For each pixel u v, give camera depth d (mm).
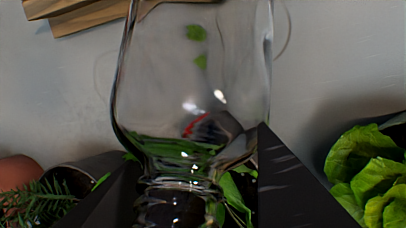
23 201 399
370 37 381
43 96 572
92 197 104
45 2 454
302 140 434
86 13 485
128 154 357
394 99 387
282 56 420
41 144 598
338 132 416
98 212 100
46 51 548
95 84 528
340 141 323
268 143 93
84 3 456
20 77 580
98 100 533
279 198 75
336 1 386
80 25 493
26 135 606
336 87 406
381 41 379
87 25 489
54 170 492
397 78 381
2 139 630
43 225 425
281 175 80
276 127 442
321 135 424
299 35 407
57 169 490
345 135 319
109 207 103
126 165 113
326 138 423
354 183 294
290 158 84
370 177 292
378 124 398
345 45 392
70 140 572
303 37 406
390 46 377
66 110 561
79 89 542
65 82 548
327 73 406
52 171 492
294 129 434
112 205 105
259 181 82
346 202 321
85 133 557
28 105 588
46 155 599
